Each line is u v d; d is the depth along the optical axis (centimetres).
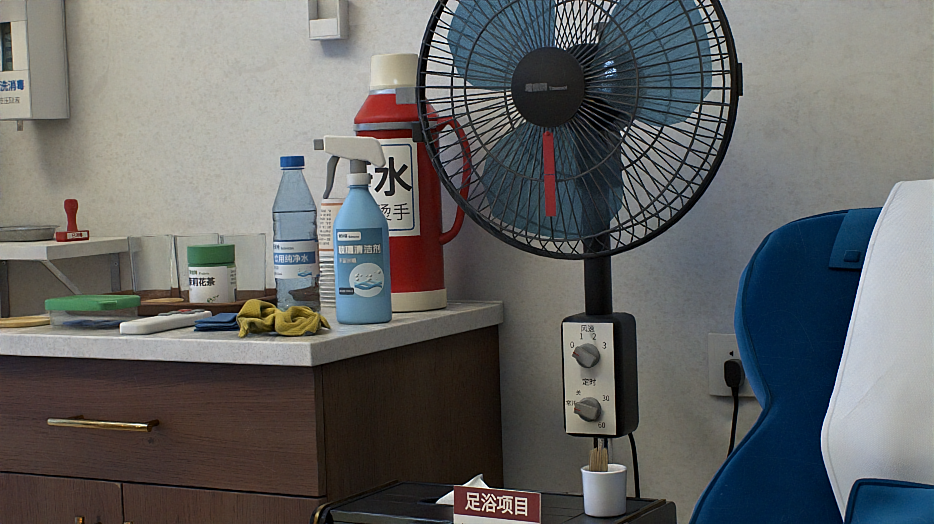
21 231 283.1
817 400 176.8
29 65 283.7
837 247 187.6
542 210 250.2
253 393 217.8
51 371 234.1
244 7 273.1
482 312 248.4
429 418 237.3
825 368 179.2
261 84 272.6
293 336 218.4
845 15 226.4
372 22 261.8
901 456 160.0
